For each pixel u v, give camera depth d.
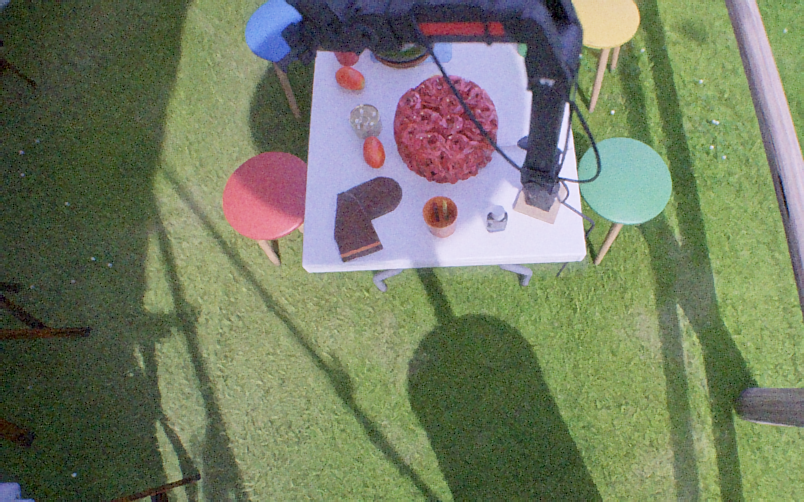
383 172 0.881
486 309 1.370
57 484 1.235
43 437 1.260
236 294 1.373
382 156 0.850
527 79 0.496
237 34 1.609
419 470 1.252
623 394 1.312
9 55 1.612
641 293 1.372
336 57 0.915
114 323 1.342
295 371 1.330
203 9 1.641
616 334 1.351
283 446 1.267
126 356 1.340
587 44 1.237
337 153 0.891
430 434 1.289
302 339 1.351
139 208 1.451
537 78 0.489
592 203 1.118
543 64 0.465
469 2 0.428
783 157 1.079
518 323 1.360
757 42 1.148
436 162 0.801
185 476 1.261
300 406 1.307
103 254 1.401
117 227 1.437
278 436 1.288
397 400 1.310
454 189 0.872
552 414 1.300
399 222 0.857
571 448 1.268
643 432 1.287
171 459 1.272
